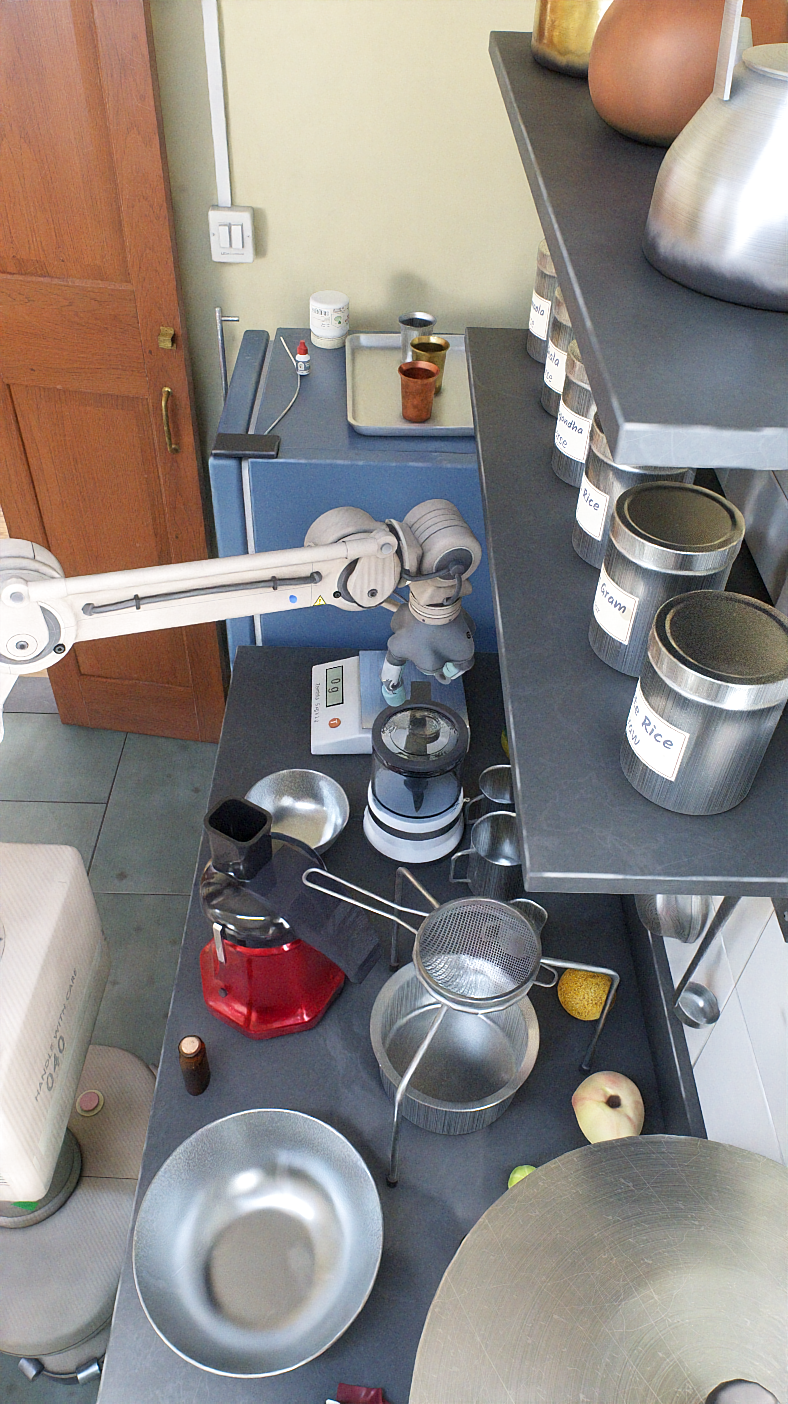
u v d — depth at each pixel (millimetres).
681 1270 441
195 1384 959
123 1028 2131
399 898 1183
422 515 1048
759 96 519
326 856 1425
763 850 708
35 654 897
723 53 523
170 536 2277
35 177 1779
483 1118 1120
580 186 709
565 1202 470
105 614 927
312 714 1598
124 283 1892
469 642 1144
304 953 1170
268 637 1795
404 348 1766
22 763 2677
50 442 2154
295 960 1163
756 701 646
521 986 978
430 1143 1133
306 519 1622
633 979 1296
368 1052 1211
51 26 1613
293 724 1617
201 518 2230
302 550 919
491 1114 1124
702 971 1092
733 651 662
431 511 1048
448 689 1599
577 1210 466
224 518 1621
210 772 2674
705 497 803
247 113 1779
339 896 1076
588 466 911
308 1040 1220
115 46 1616
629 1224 459
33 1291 1532
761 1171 486
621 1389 407
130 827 2529
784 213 519
